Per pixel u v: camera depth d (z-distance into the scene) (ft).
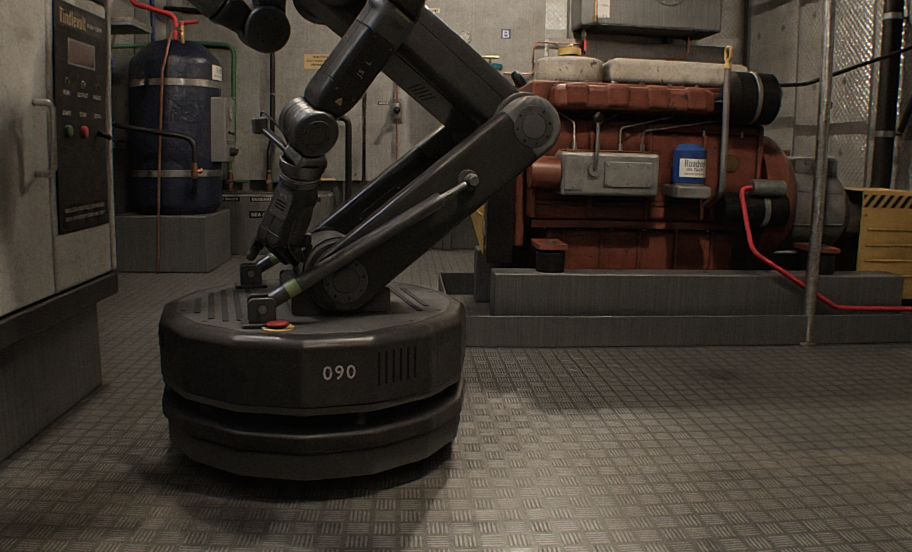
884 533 3.132
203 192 10.089
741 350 6.373
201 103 9.894
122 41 10.076
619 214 6.946
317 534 3.166
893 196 7.206
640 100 6.567
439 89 3.891
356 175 12.506
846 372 5.680
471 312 7.733
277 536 3.133
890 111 8.268
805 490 3.597
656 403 4.975
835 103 9.832
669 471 3.867
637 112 6.695
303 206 3.436
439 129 4.620
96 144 4.632
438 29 3.789
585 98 6.529
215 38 12.040
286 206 3.435
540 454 4.105
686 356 6.175
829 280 6.699
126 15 10.154
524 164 3.907
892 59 8.181
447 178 3.790
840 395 5.107
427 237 3.804
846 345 6.542
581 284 6.573
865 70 9.110
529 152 3.903
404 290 4.493
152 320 7.128
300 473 3.422
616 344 6.469
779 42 11.400
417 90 4.182
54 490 3.438
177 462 3.856
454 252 12.545
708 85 7.012
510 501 3.526
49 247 4.028
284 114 3.328
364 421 3.547
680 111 6.619
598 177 6.569
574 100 6.525
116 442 4.081
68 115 4.200
